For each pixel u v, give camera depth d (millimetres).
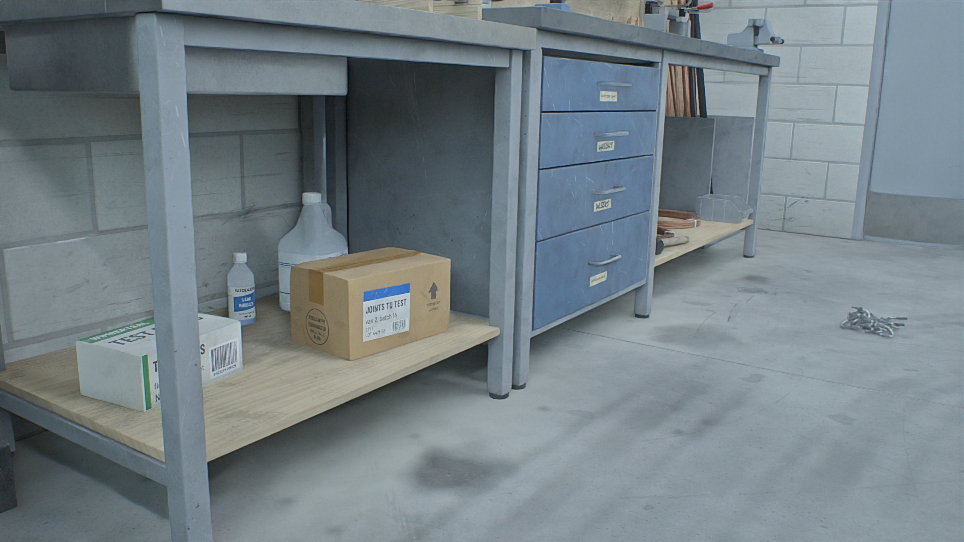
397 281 1667
